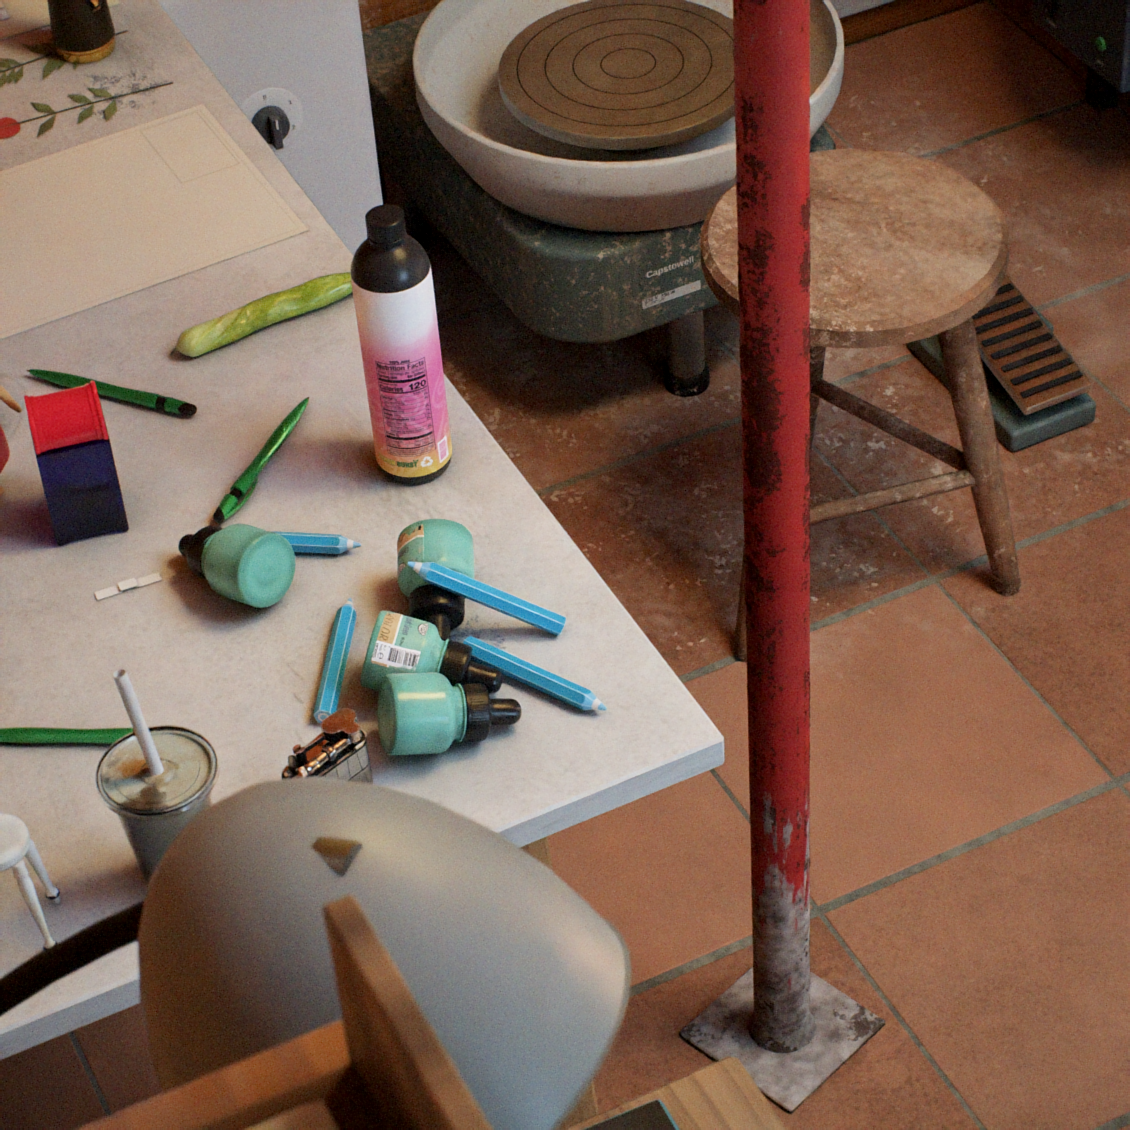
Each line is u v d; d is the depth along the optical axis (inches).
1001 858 104.12
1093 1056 97.25
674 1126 59.26
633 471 121.51
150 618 73.62
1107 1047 97.49
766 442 79.58
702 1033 98.64
